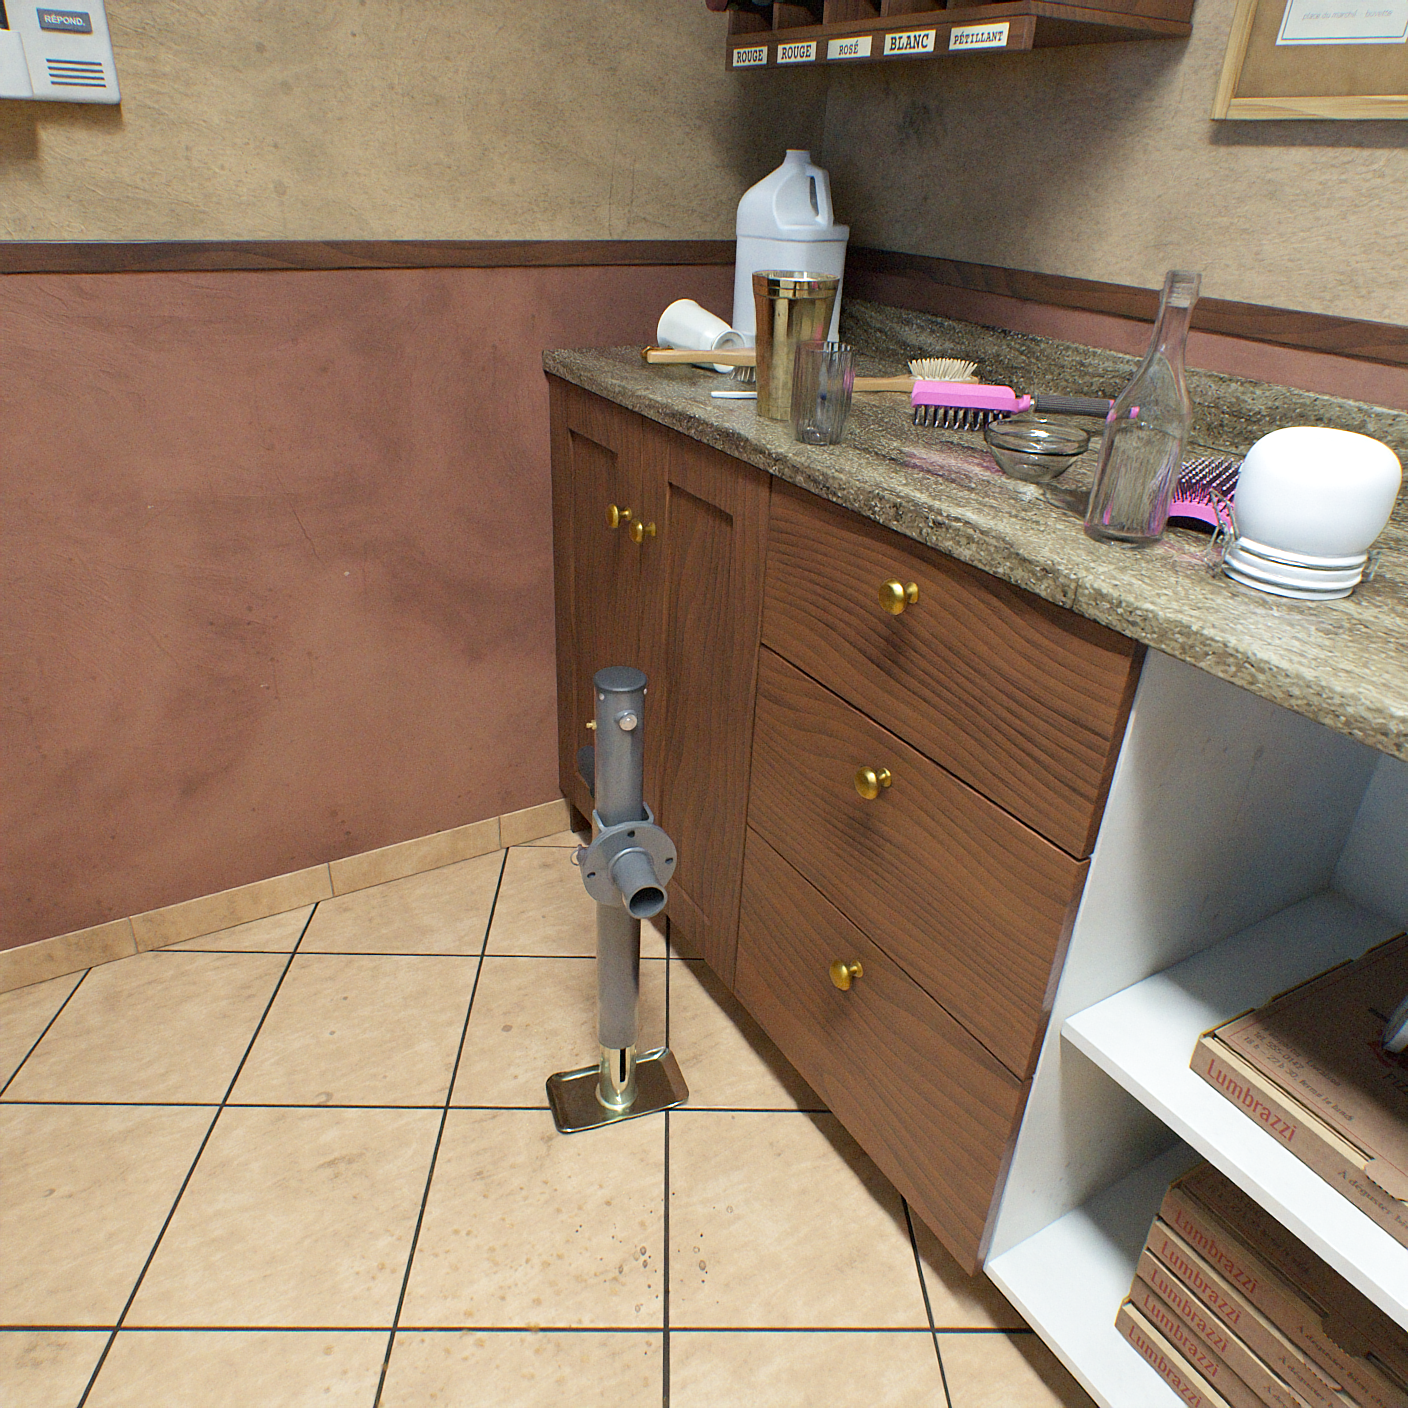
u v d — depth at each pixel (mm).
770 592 1194
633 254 1596
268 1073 1467
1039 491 1003
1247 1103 877
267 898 1742
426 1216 1281
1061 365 1342
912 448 1134
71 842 1540
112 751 1515
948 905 1031
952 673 957
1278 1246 923
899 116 1531
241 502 1462
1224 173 1138
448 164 1417
